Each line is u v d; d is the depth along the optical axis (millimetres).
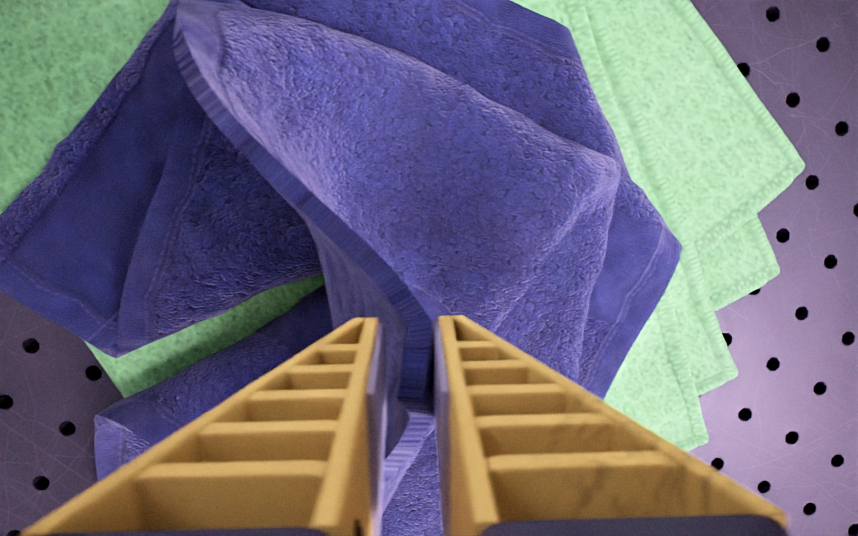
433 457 246
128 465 64
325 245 174
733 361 280
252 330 250
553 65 235
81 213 226
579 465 63
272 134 178
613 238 243
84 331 228
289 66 184
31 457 274
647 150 257
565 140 211
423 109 206
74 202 226
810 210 293
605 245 241
